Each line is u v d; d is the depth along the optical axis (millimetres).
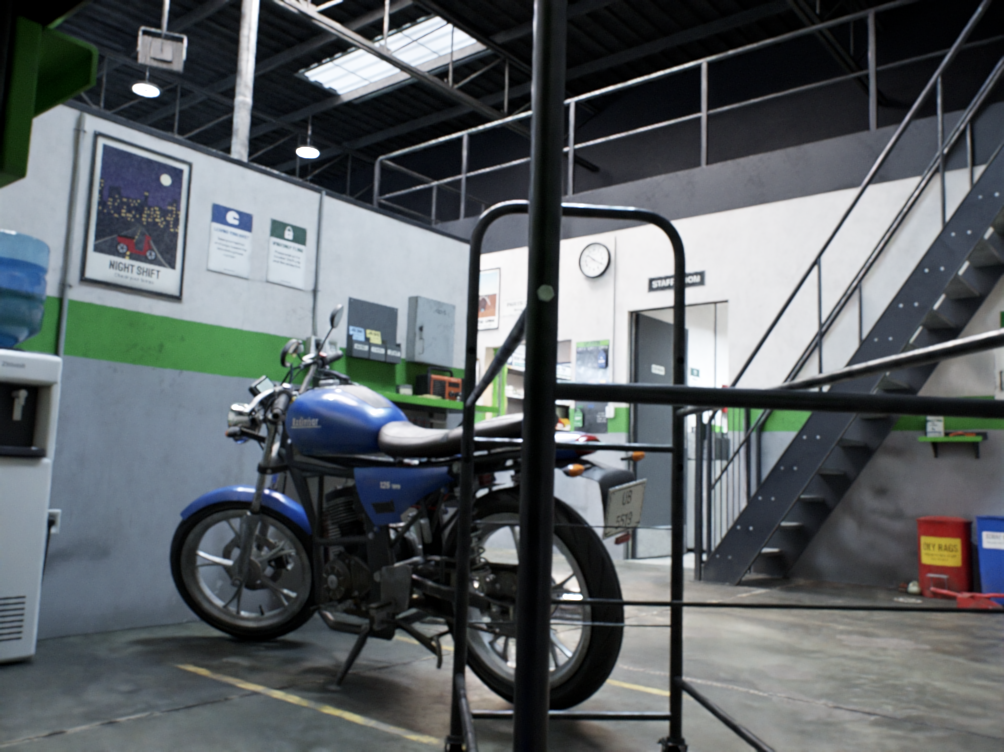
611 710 2399
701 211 6845
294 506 3070
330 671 2752
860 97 9823
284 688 2519
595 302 7395
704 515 7947
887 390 5760
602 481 2124
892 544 5678
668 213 7034
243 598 3739
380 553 2561
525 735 692
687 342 7899
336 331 4215
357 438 2636
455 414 4854
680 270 1993
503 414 8104
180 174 3601
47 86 520
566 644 3334
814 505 5978
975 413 765
